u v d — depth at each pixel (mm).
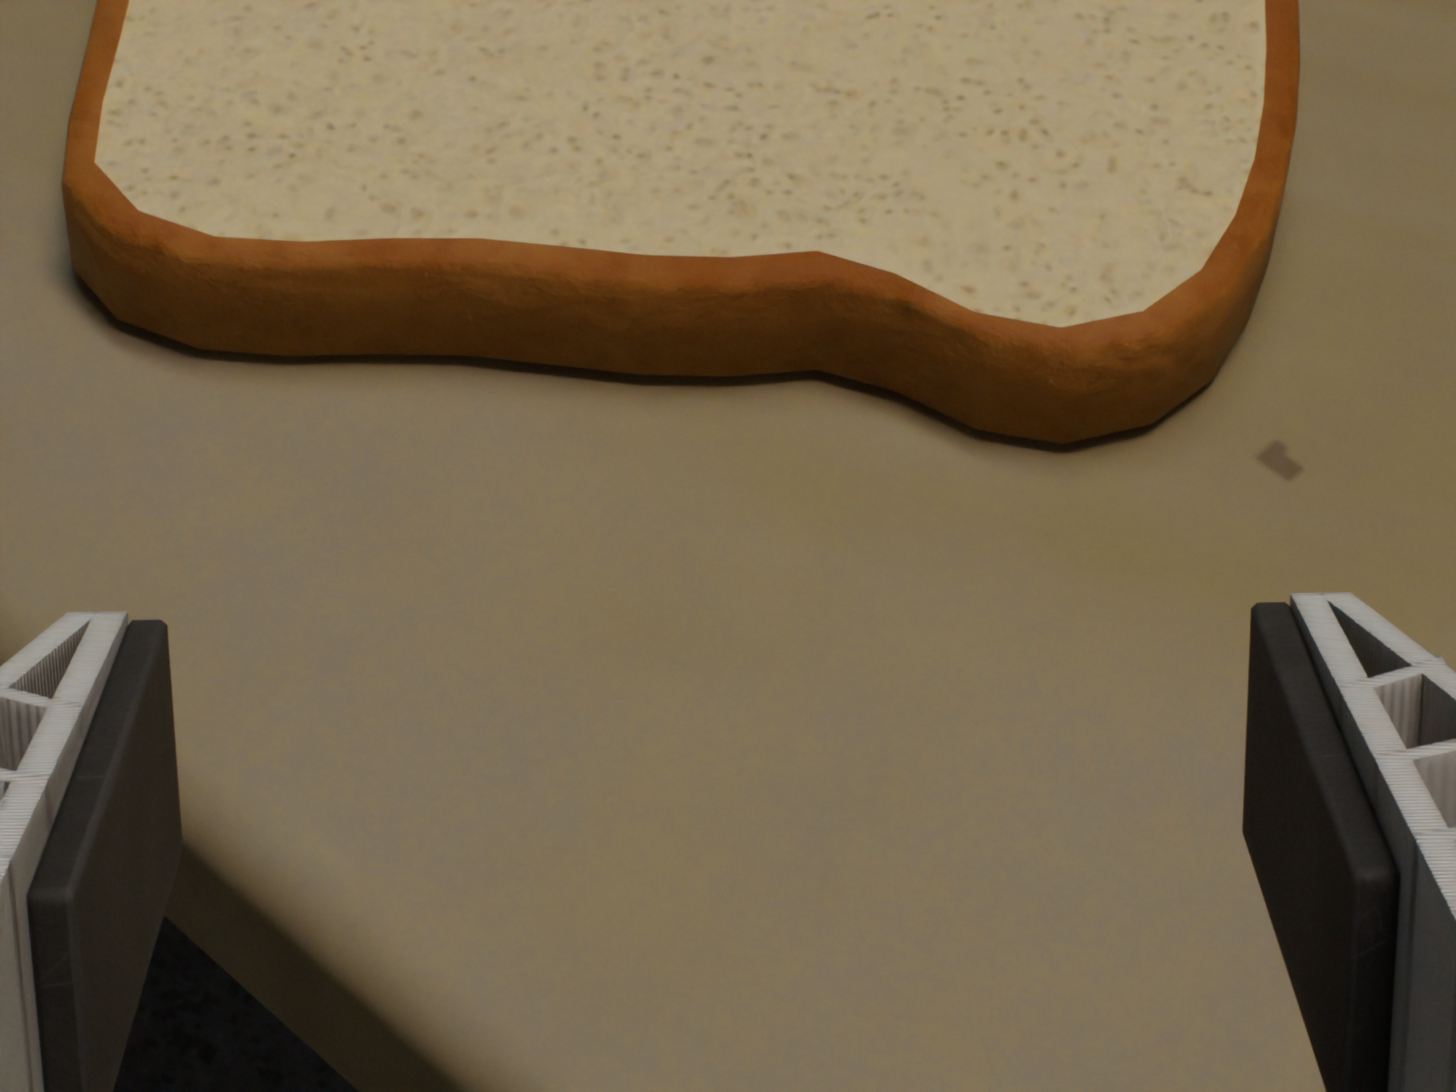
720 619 333
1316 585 338
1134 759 325
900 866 317
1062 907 315
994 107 354
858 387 350
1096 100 355
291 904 315
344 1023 318
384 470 342
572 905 314
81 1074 162
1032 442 347
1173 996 310
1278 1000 310
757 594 335
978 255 342
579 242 341
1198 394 351
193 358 349
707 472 343
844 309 342
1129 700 329
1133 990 310
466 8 360
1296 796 175
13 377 347
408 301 343
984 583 336
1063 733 326
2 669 180
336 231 341
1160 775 324
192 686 326
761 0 362
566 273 339
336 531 337
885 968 311
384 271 340
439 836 317
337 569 335
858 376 348
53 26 376
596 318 343
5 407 345
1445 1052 150
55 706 175
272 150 347
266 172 345
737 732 325
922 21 361
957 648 332
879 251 342
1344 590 338
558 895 314
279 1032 1164
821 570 337
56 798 167
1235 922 315
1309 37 382
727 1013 308
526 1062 305
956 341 339
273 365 349
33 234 358
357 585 334
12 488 339
